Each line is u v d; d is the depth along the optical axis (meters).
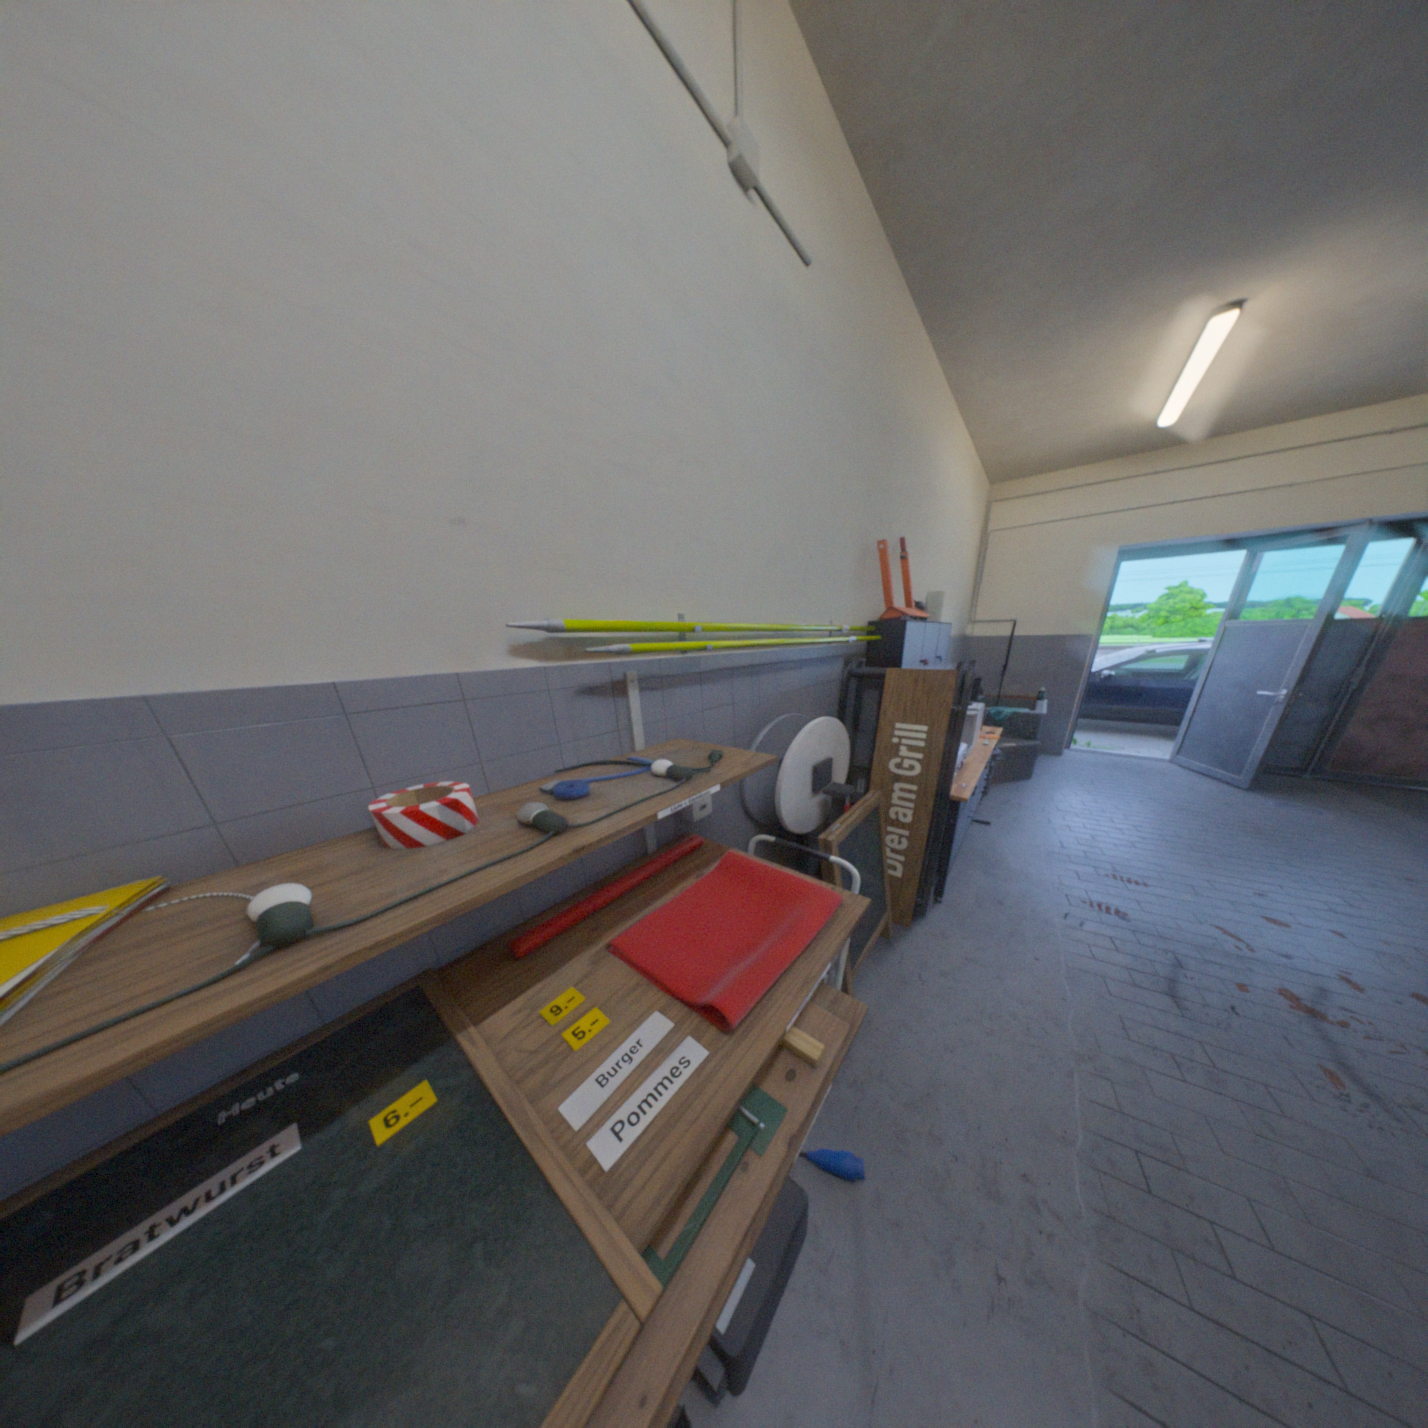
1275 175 1.352
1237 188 1.389
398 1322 0.343
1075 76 1.098
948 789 1.782
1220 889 2.127
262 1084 0.534
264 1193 0.427
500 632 0.714
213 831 0.491
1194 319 1.977
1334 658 3.399
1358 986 1.541
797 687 1.620
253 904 0.389
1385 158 1.310
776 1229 0.841
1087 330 2.033
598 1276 0.366
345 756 0.574
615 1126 0.483
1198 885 2.165
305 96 0.451
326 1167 0.447
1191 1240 0.913
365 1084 0.531
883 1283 0.863
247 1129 0.484
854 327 1.469
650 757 0.939
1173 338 2.104
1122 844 2.594
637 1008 0.639
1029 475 3.915
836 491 1.591
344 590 0.548
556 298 0.686
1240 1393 0.730
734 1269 0.580
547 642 0.784
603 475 0.811
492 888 0.453
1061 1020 1.434
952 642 4.079
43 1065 0.269
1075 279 1.735
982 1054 1.325
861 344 1.532
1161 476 3.448
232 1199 0.423
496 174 0.593
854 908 0.861
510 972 0.715
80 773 0.414
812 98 1.081
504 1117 0.490
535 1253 0.380
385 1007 0.643
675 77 0.777
